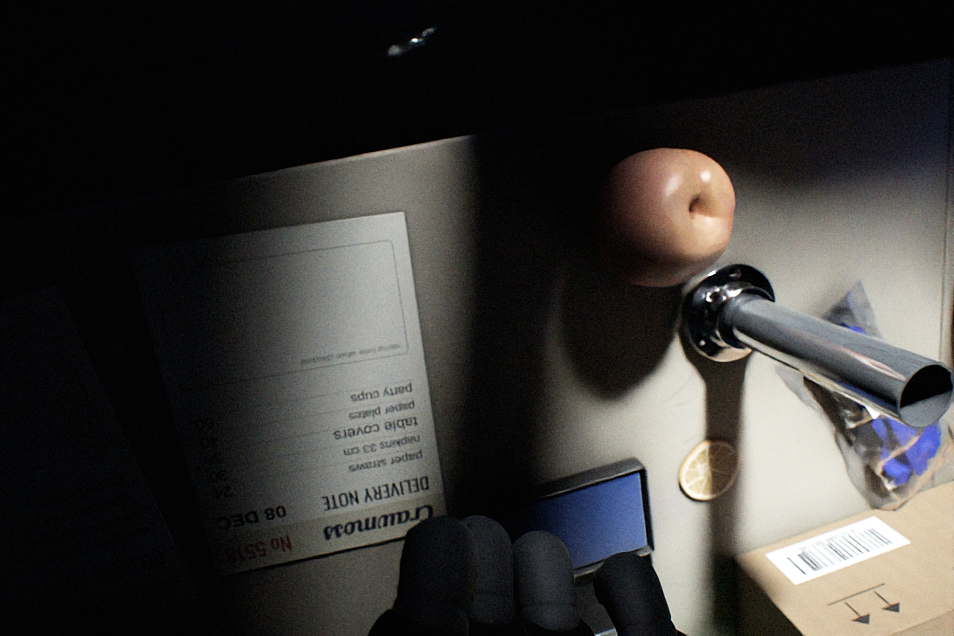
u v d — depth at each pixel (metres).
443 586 0.080
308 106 1.125
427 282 0.343
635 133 0.349
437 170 0.329
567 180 0.346
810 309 0.407
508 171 0.337
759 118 0.364
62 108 1.034
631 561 0.121
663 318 0.383
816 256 0.398
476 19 1.155
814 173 0.382
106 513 0.331
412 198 0.329
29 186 1.052
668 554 0.433
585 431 0.391
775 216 0.383
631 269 0.304
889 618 0.371
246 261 0.315
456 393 0.364
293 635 0.380
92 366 0.311
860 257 0.406
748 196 0.375
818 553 0.434
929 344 0.440
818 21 1.313
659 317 0.382
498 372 0.366
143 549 0.341
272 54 1.089
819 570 0.418
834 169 0.385
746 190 0.374
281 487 0.350
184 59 1.059
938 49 1.399
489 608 0.097
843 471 0.452
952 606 0.370
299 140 1.137
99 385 0.313
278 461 0.346
